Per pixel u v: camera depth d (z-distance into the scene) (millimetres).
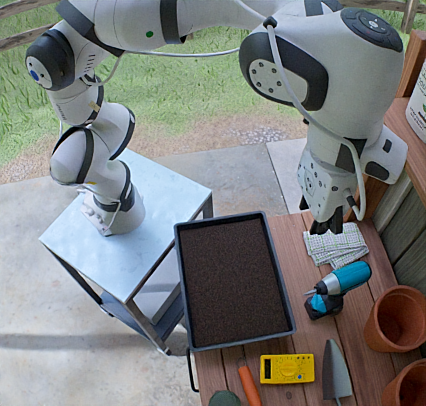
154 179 1233
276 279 921
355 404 752
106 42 481
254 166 2307
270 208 2126
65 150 801
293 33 342
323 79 344
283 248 1003
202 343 823
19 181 2312
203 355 846
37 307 1811
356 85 330
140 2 421
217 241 973
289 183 2224
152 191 1205
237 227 995
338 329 867
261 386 797
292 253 994
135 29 441
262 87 390
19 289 1870
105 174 895
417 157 556
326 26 320
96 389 1572
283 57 346
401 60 310
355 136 384
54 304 1823
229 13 469
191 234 989
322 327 872
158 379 1604
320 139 415
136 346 1698
